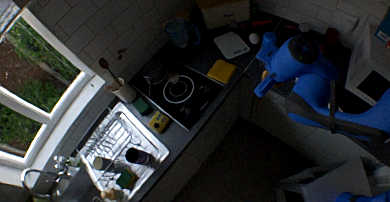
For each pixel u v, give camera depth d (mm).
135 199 657
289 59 295
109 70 814
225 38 945
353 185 481
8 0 289
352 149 612
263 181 1296
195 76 883
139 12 810
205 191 1394
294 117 328
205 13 919
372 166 487
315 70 286
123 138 834
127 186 687
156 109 858
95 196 874
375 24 456
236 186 1344
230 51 885
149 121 835
